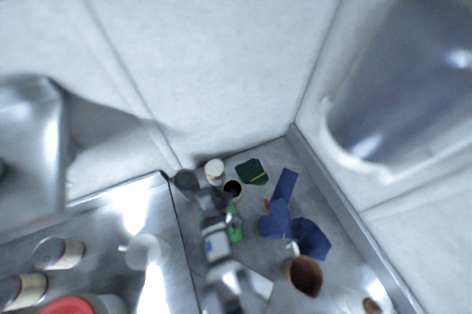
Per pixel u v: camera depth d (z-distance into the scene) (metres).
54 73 0.396
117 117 0.540
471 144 0.367
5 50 0.340
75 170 0.643
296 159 0.961
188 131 0.706
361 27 0.487
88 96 0.462
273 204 0.831
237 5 0.427
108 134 0.576
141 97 0.516
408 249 0.577
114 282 0.716
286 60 0.612
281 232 0.792
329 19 0.550
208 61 0.510
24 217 0.292
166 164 0.824
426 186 0.466
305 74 0.702
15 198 0.306
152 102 0.545
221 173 0.799
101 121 0.531
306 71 0.691
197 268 0.736
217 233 0.494
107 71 0.430
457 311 0.500
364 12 0.468
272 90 0.703
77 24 0.347
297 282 0.634
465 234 0.426
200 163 0.930
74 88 0.435
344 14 0.517
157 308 0.678
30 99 0.400
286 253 0.760
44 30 0.339
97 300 0.565
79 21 0.345
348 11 0.504
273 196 0.866
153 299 0.691
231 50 0.510
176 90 0.544
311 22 0.535
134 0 0.353
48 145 0.354
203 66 0.516
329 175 0.811
